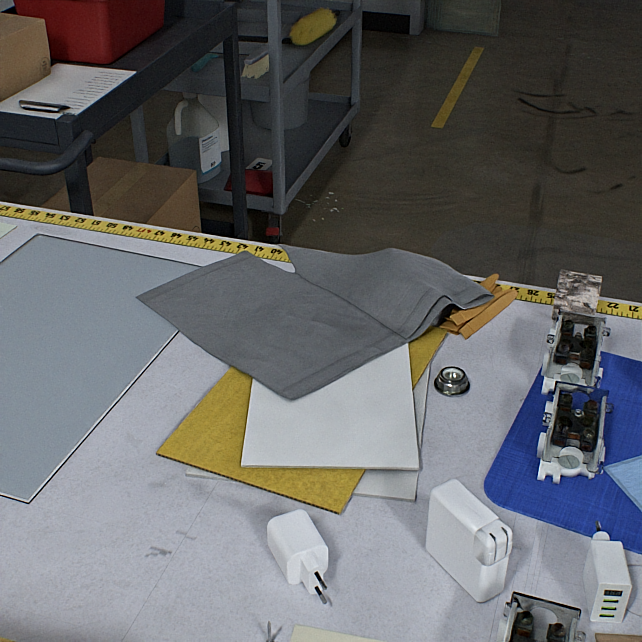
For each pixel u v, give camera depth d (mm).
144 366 1068
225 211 3233
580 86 4285
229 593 806
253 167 3149
